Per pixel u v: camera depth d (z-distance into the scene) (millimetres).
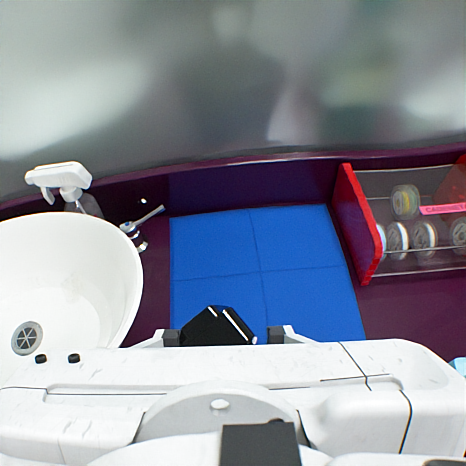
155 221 618
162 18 328
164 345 205
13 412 124
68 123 465
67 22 330
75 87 410
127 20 330
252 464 52
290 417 102
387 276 472
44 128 470
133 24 334
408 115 413
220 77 396
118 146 509
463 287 431
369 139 457
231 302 513
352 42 339
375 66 360
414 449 89
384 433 89
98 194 570
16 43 347
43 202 582
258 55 362
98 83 406
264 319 490
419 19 324
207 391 104
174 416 109
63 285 565
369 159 464
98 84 408
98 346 499
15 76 386
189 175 531
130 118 461
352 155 467
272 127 464
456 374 101
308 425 100
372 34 332
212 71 388
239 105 434
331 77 378
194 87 412
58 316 545
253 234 559
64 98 425
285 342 190
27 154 513
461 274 441
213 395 103
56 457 114
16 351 532
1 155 509
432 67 360
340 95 399
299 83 391
